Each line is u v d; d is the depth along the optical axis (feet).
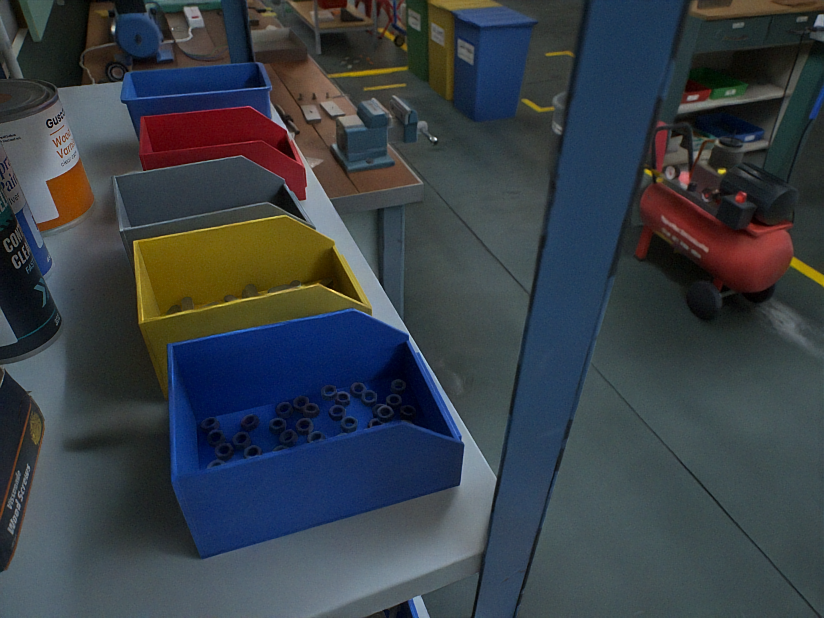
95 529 1.077
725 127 12.601
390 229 4.718
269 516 1.024
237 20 3.042
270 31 7.346
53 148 1.758
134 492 1.139
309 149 4.904
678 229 7.906
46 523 1.085
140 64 6.613
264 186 1.885
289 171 1.979
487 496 1.146
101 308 1.575
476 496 1.146
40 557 1.034
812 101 7.055
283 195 1.932
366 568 1.029
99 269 1.715
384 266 4.917
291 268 1.620
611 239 0.675
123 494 1.135
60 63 5.620
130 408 1.305
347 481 1.036
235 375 1.225
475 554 1.057
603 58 0.528
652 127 0.598
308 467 0.978
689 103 10.781
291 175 1.990
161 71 2.377
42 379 1.368
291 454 0.944
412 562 1.039
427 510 1.120
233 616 0.962
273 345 1.210
